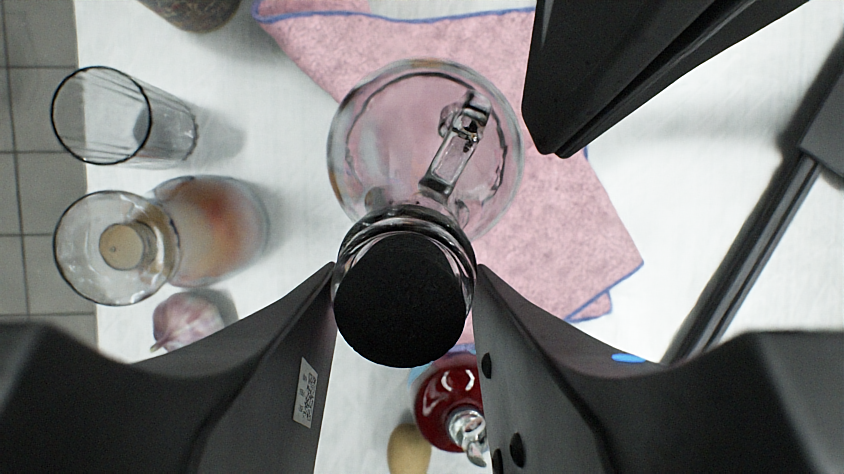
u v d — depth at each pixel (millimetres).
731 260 496
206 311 439
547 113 103
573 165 461
